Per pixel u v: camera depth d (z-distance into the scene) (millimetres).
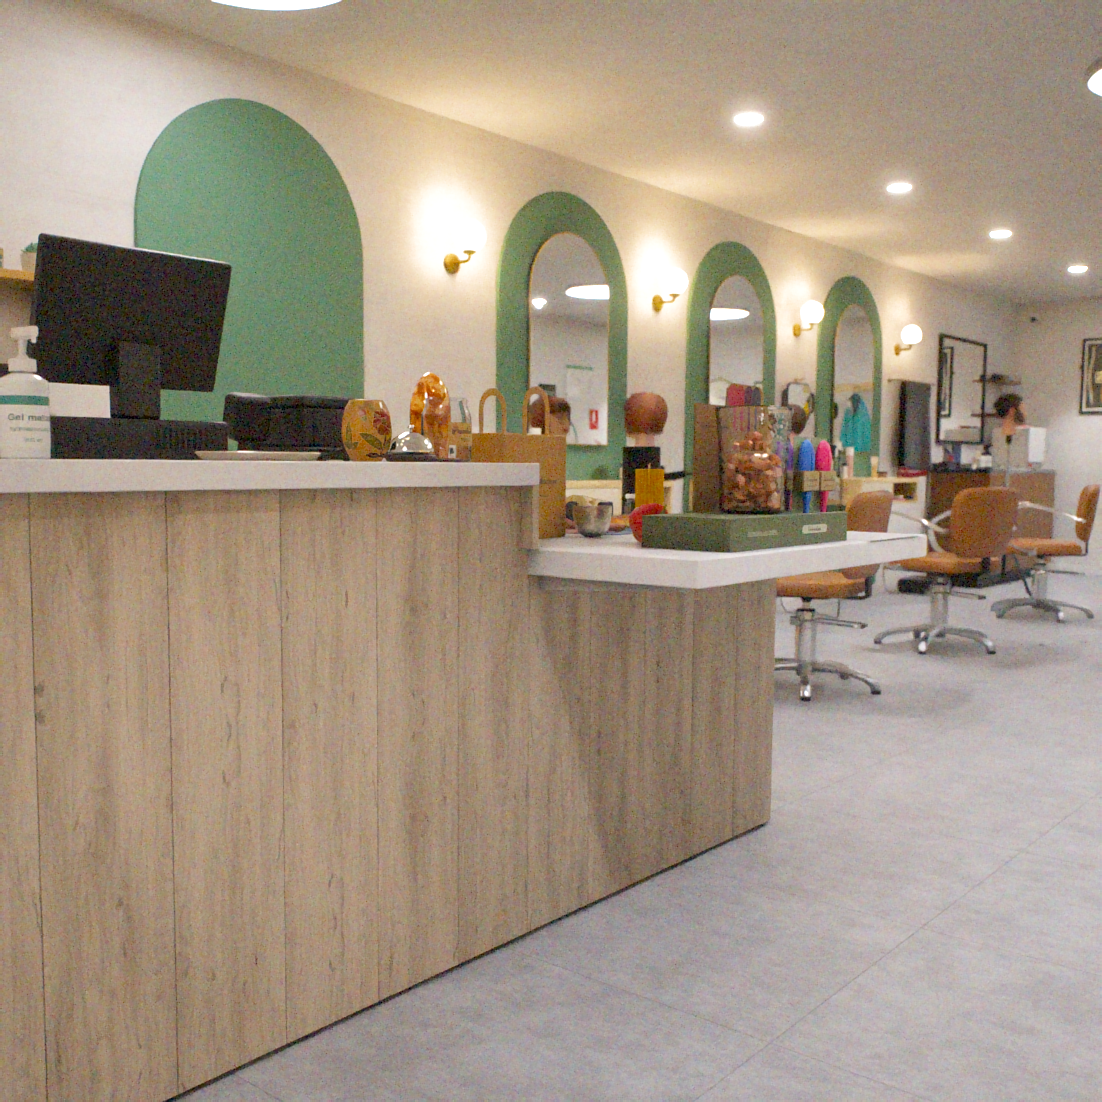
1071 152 5220
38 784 1459
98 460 1462
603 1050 1801
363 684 1864
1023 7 3578
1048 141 5046
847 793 3224
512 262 5086
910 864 2653
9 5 3386
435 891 2021
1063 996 1997
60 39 3508
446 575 1994
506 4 3585
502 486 2089
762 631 2851
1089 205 6272
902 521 8537
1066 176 5651
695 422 2295
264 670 1713
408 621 1931
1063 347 9870
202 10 3651
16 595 1422
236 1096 1663
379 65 4144
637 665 2449
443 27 3778
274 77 4104
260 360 4108
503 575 2106
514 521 2120
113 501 1513
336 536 1802
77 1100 1526
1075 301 9787
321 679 1797
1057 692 4695
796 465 2338
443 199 4771
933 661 5419
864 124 4816
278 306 4153
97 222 3633
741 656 2780
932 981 2051
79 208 3586
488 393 2419
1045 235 7092
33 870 1460
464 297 4900
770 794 2934
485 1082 1705
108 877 1540
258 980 1740
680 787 2608
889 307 8137
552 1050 1800
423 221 4693
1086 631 6450
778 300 6936
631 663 2432
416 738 1962
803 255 7138
